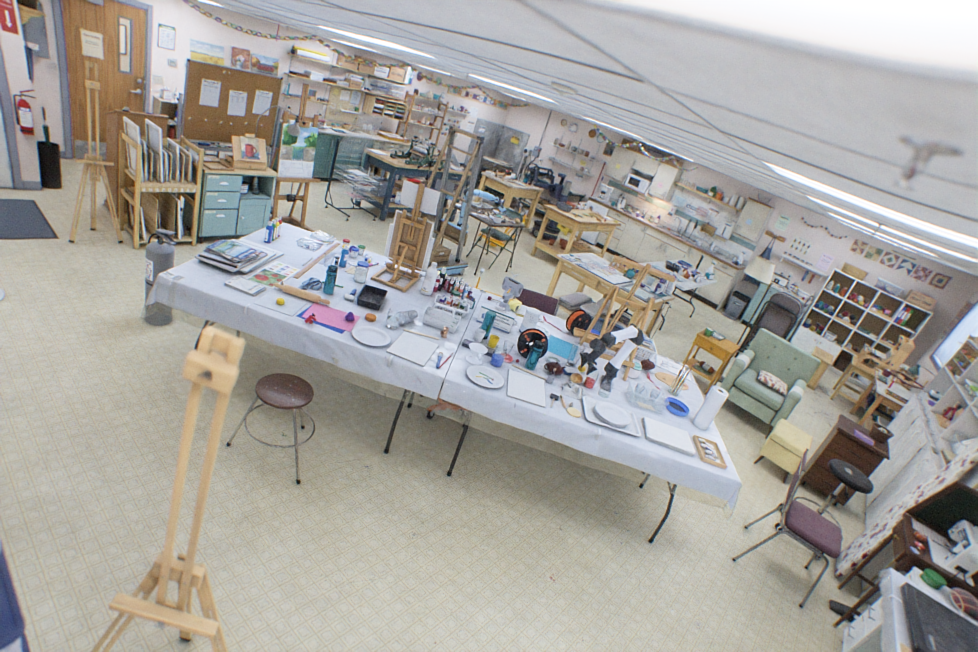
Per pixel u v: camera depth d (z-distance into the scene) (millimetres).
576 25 753
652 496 3714
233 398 3257
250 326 2916
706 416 3226
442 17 1189
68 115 5948
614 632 2560
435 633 2282
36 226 4377
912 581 2567
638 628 2622
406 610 2344
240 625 2022
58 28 5481
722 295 9191
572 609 2623
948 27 328
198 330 3784
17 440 2412
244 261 3226
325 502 2769
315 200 7622
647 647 2527
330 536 2583
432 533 2816
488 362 3178
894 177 1012
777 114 839
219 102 5454
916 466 3811
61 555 2007
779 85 627
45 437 2485
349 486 2930
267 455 2929
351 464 3092
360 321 3136
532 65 1714
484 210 6983
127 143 4418
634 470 3944
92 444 2553
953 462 3082
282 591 2225
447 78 10181
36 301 3437
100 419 2718
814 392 7072
